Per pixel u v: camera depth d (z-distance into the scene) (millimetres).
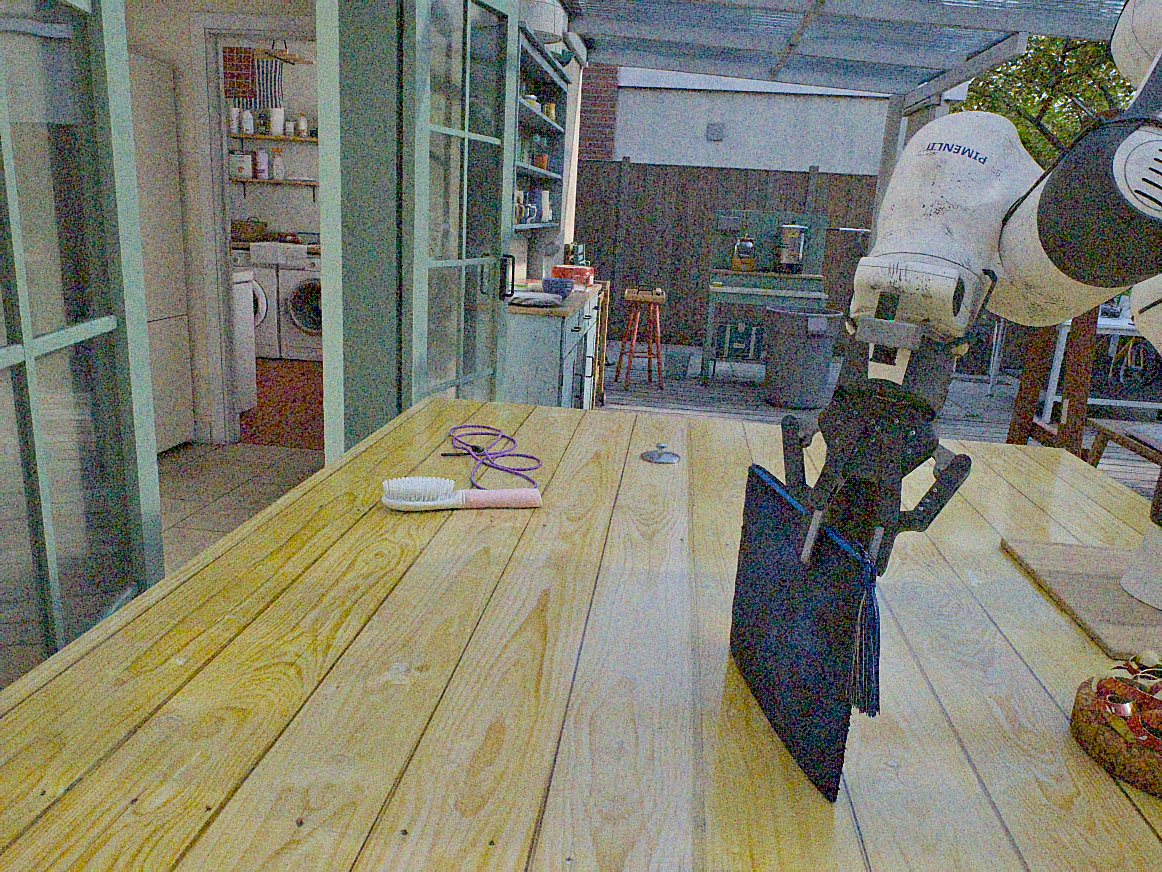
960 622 918
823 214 8527
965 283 587
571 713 711
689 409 6004
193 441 4544
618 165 8642
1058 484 1456
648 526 1149
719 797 618
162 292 4116
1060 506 1337
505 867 541
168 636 796
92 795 584
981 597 984
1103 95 12577
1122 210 522
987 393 7249
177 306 4250
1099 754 680
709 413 5917
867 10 4368
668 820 591
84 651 762
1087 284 573
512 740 670
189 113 4121
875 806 618
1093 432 6022
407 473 1314
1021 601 980
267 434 4775
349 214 2732
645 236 8783
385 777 619
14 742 634
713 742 683
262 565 960
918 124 6170
